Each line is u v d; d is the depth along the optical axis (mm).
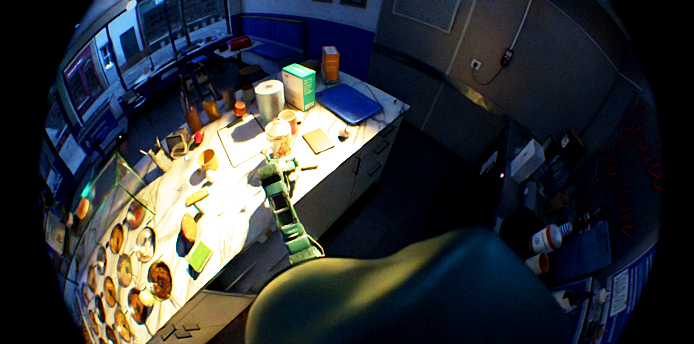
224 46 1963
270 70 2706
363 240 1580
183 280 470
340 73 1328
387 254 1529
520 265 73
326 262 117
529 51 932
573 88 768
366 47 2032
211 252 545
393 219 1717
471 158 2048
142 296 322
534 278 68
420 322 59
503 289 66
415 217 1749
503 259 75
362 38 1973
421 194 1901
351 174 1132
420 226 1702
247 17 2740
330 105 1075
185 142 768
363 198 1806
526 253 508
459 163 2198
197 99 2265
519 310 59
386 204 1796
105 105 1138
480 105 1602
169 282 459
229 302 782
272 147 750
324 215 1195
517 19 820
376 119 1050
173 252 516
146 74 1783
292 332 66
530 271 71
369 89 1231
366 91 1211
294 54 2567
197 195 656
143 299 318
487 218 913
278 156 790
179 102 2418
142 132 1958
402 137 2342
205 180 716
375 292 77
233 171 761
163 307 377
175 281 456
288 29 2432
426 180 2009
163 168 676
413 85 1999
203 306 577
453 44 1403
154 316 336
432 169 2108
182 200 644
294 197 732
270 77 1228
